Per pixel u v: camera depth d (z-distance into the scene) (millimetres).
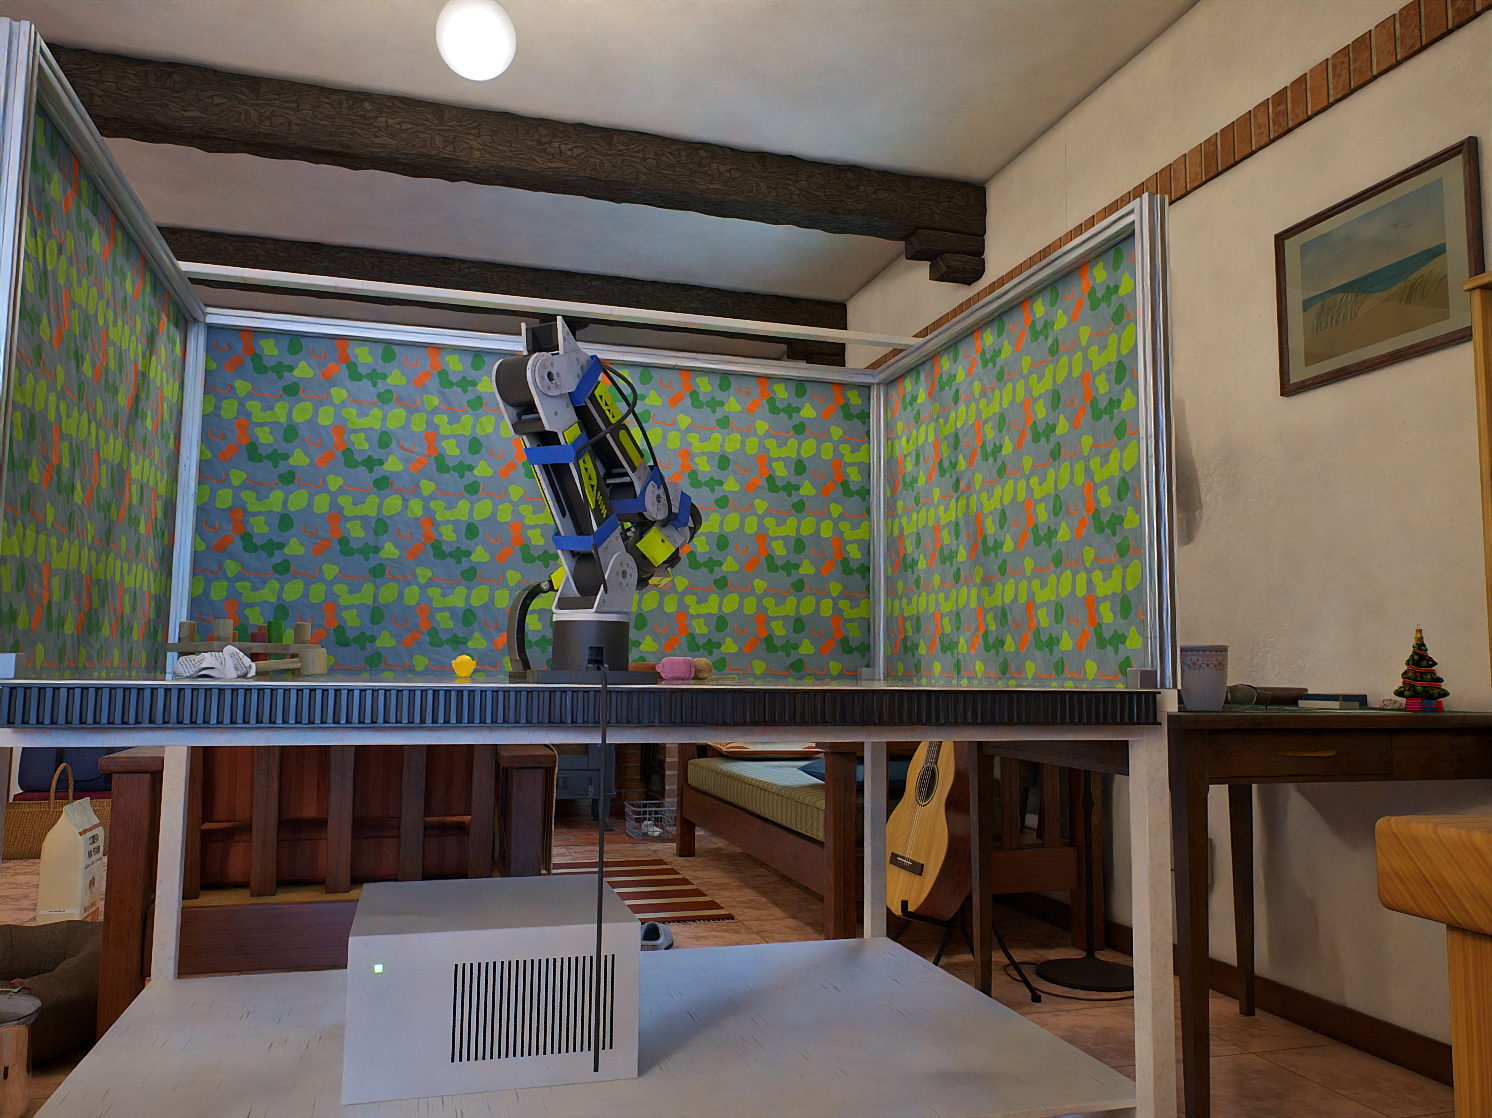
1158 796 1471
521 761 2391
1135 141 3238
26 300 1261
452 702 1190
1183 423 2983
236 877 2409
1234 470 2788
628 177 3716
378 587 2160
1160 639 1482
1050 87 3436
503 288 4971
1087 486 1704
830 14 3068
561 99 3543
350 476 2163
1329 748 1858
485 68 2441
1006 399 1955
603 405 1333
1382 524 2351
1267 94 2727
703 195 3804
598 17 3095
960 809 2672
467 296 2028
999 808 3223
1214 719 1758
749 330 2194
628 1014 1515
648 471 1420
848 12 3057
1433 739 1924
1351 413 2441
